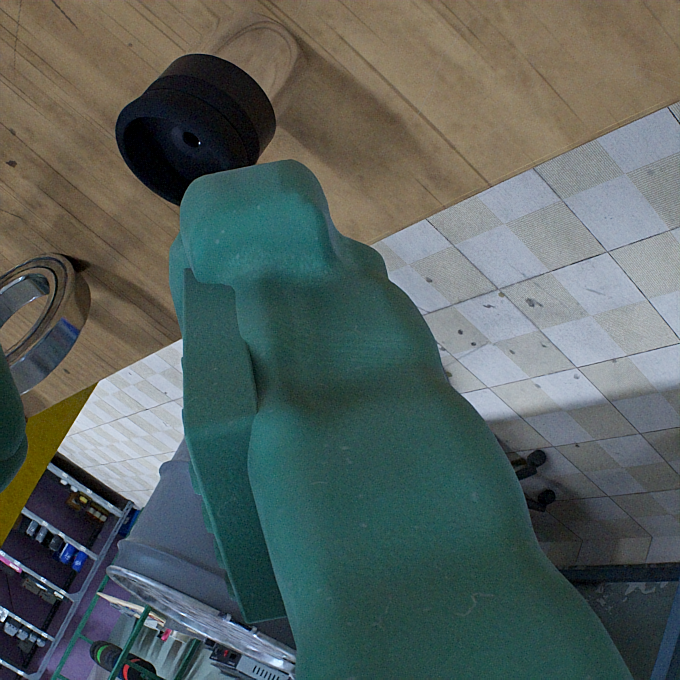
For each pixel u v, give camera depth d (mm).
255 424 53
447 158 205
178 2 195
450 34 171
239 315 67
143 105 168
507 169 199
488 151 197
